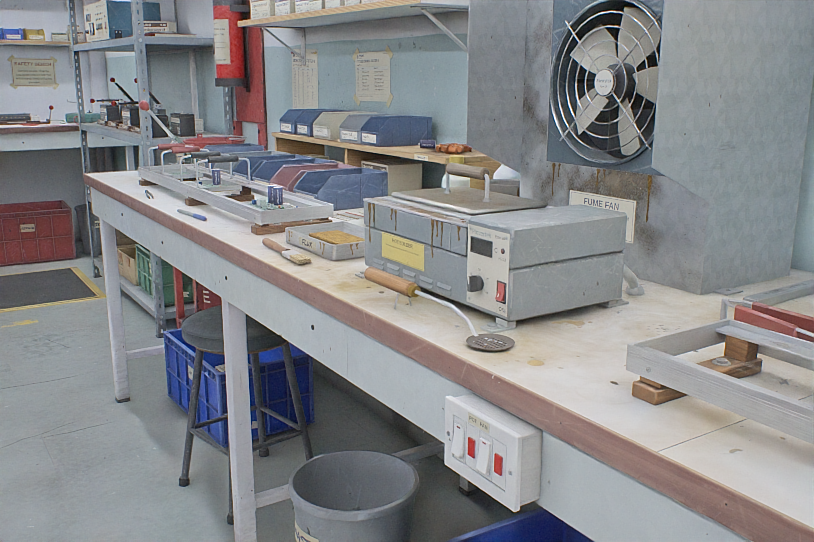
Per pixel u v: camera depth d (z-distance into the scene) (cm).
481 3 138.2
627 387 84.5
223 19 310.9
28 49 509.2
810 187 132.5
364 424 263.0
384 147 210.3
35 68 513.4
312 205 173.2
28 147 453.9
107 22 368.5
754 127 119.1
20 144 451.3
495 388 88.0
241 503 180.2
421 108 225.5
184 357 261.6
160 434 255.3
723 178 117.5
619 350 95.8
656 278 126.7
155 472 231.0
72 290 423.2
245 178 226.1
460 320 107.4
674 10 104.5
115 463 236.3
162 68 426.2
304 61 282.6
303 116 253.4
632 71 128.6
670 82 106.9
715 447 70.9
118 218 235.3
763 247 126.6
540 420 82.2
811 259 133.9
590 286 109.0
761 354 94.6
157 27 365.1
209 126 375.7
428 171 226.6
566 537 169.0
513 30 143.2
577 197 139.1
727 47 112.0
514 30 143.3
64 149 532.7
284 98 301.6
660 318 108.5
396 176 215.9
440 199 121.2
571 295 107.3
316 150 274.1
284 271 133.8
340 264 138.9
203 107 379.3
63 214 486.8
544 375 87.8
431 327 104.4
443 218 112.1
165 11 409.4
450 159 171.7
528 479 84.2
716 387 73.8
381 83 241.6
